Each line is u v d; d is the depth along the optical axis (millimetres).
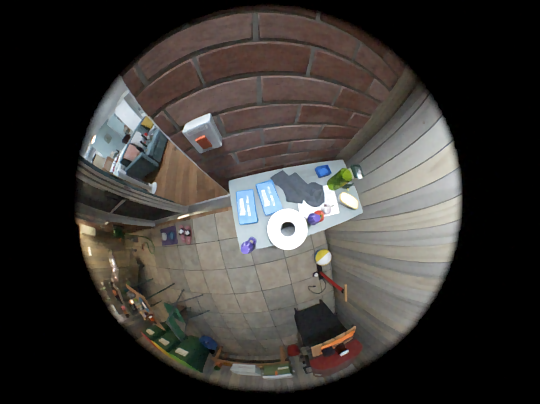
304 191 532
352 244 752
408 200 242
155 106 98
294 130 335
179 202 1376
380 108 183
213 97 160
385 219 412
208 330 800
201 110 180
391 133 248
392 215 360
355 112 244
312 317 738
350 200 478
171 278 1055
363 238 616
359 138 402
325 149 493
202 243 1240
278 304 1039
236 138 317
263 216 510
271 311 1005
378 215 470
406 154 204
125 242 1079
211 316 924
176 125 184
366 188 547
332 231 1079
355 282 657
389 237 373
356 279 652
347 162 670
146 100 66
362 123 294
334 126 326
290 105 232
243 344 739
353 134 373
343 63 78
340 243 942
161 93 81
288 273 1161
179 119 171
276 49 74
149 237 1202
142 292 777
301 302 1038
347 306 684
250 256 1217
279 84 165
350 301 660
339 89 166
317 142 421
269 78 147
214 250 1223
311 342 365
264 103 217
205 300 1011
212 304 1000
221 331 828
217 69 97
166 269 1088
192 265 1152
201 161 368
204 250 1217
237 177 583
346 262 836
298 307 1015
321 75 133
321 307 860
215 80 121
